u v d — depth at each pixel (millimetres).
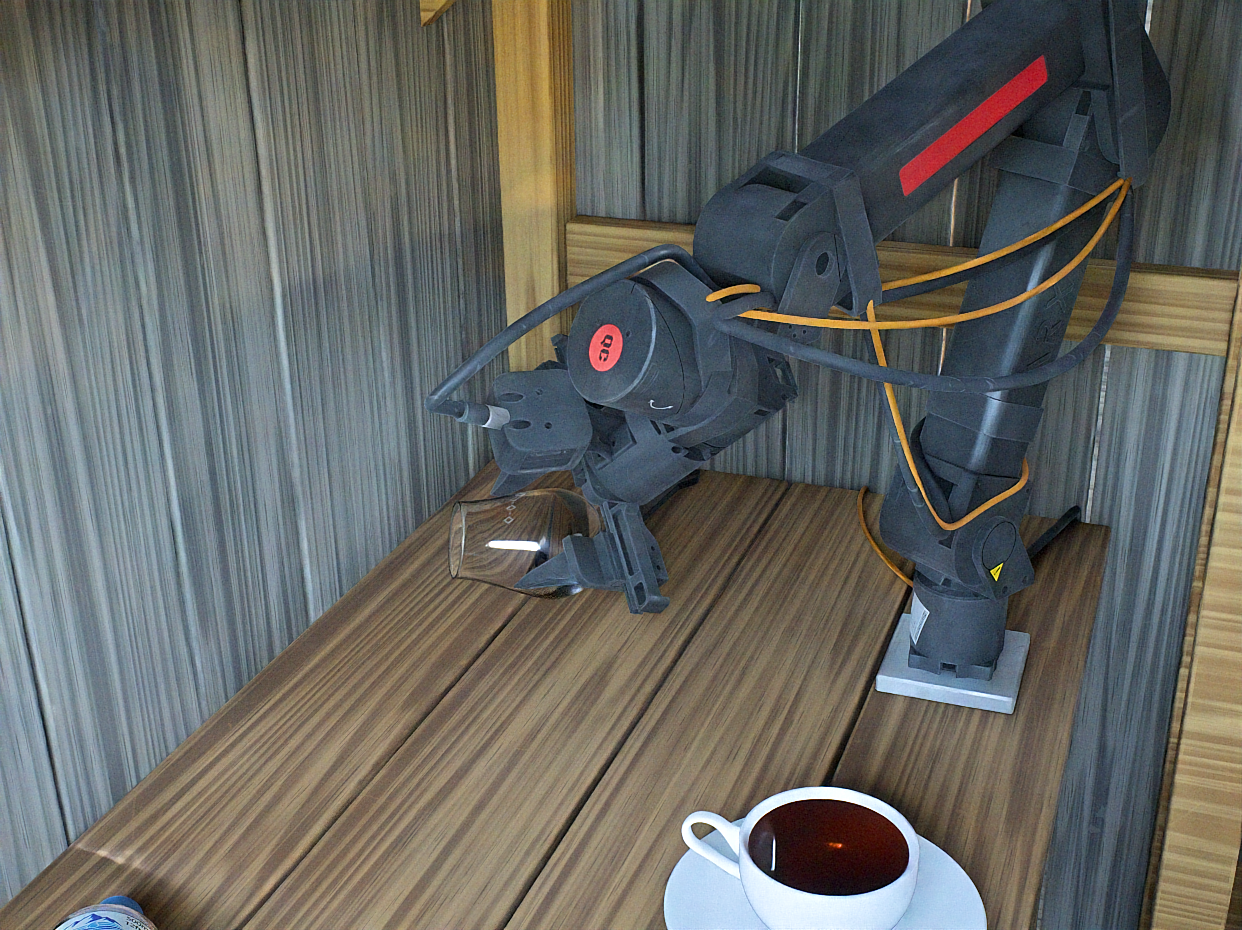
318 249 1052
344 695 1023
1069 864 1426
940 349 1287
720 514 1259
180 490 942
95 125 828
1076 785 1391
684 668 1046
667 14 1249
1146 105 897
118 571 897
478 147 1261
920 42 1189
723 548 1204
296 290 1033
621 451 824
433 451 1260
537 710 1003
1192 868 1005
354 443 1134
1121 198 879
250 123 960
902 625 1069
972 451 940
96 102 826
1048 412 1267
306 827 896
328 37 1029
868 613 1109
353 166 1081
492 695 1020
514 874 855
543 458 792
